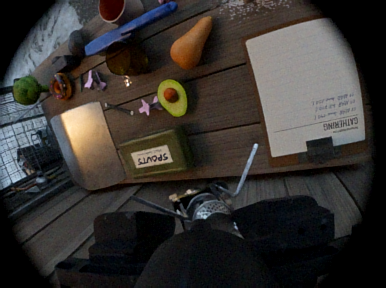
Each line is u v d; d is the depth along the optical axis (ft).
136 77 1.504
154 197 1.723
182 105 1.355
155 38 1.323
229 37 1.141
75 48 1.457
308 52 0.986
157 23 1.275
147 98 1.538
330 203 0.976
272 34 1.027
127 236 0.315
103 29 1.450
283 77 1.095
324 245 0.252
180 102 1.345
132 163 1.618
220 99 1.315
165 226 0.451
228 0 1.055
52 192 2.513
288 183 1.285
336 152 1.117
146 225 0.356
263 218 0.322
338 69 0.948
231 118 1.335
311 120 1.118
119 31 1.196
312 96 1.066
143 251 0.328
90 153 1.927
